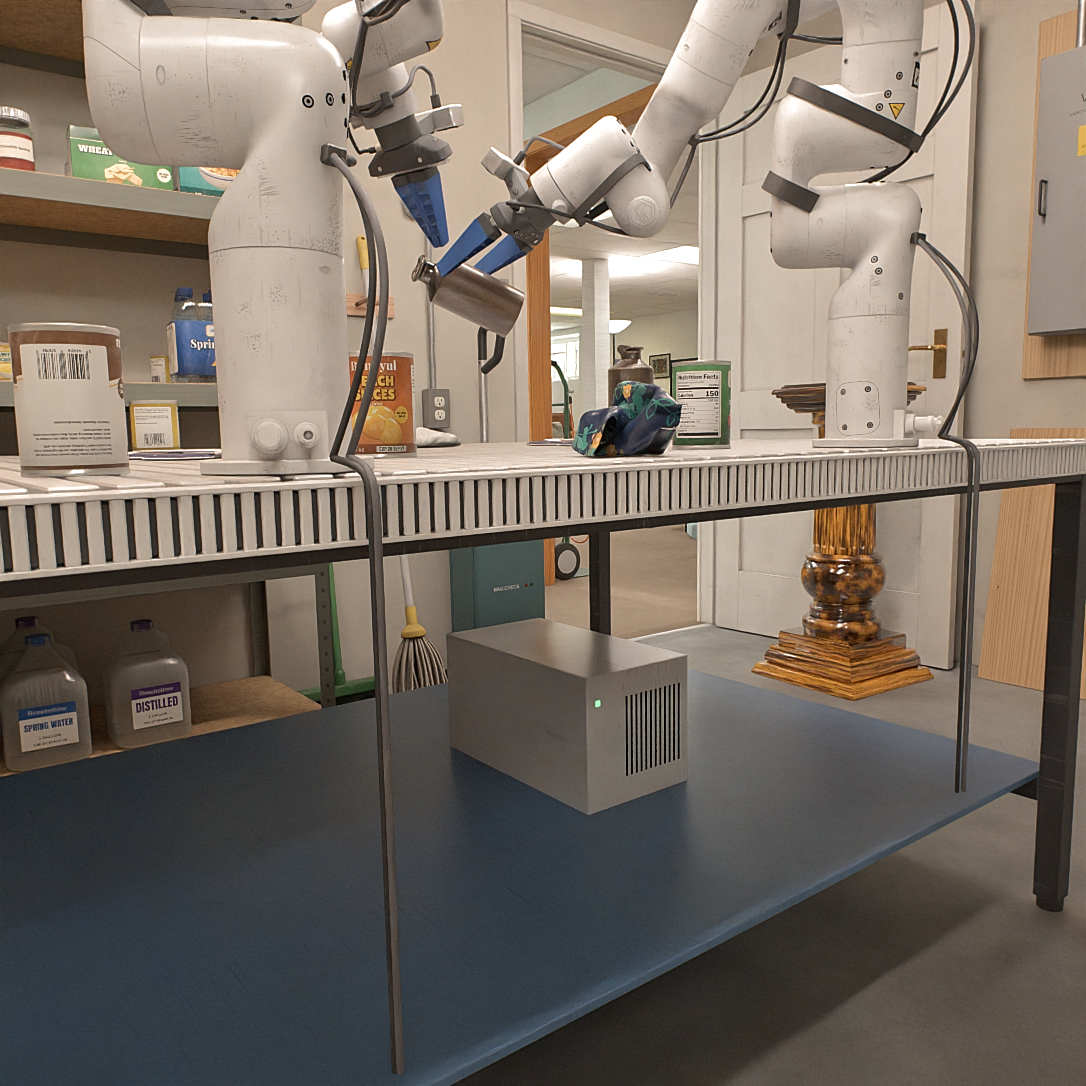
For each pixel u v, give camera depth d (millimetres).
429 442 1565
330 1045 840
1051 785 1457
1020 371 2793
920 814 1313
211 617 2406
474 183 2766
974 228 2865
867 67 1006
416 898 1101
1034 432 2763
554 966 957
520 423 2934
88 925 1053
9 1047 844
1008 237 2785
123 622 2275
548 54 3738
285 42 611
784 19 1123
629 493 761
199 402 1889
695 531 6445
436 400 2703
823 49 3022
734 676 2902
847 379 1093
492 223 1185
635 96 3721
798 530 3293
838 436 1111
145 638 2310
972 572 1048
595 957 972
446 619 2850
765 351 3324
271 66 605
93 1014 891
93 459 674
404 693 1965
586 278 8307
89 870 1187
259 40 607
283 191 617
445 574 2832
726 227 3382
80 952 998
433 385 2722
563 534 770
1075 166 2502
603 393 8413
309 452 640
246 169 618
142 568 567
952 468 1070
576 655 1434
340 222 659
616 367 1364
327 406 651
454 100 2699
